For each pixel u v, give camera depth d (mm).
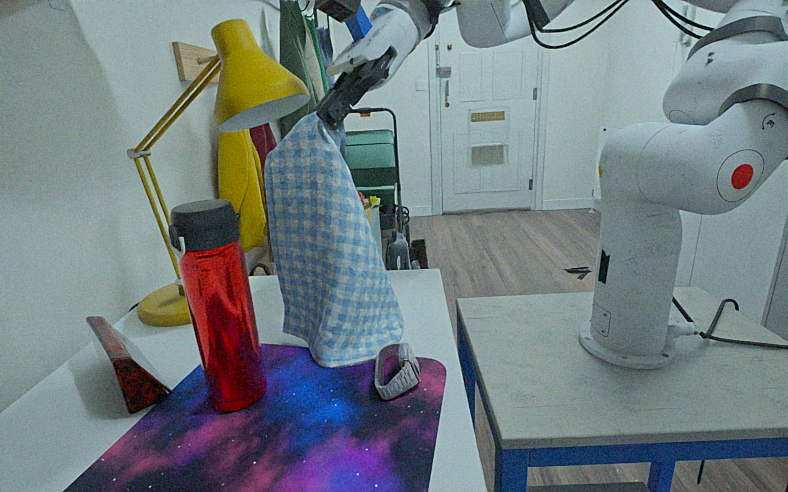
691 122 510
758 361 554
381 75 499
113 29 807
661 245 514
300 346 600
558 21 3424
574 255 2816
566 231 3295
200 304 435
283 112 644
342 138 2534
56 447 449
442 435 434
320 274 558
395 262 2236
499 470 478
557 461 467
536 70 3546
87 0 743
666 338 577
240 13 1458
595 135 3696
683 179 432
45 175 640
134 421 480
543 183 3842
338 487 378
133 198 843
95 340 544
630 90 3176
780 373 529
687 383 522
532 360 584
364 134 2822
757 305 1644
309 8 2438
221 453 423
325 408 476
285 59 1735
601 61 3508
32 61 626
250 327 469
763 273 1609
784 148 422
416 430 437
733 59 451
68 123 688
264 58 546
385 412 464
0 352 558
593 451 462
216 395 472
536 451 463
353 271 540
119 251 795
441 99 3641
